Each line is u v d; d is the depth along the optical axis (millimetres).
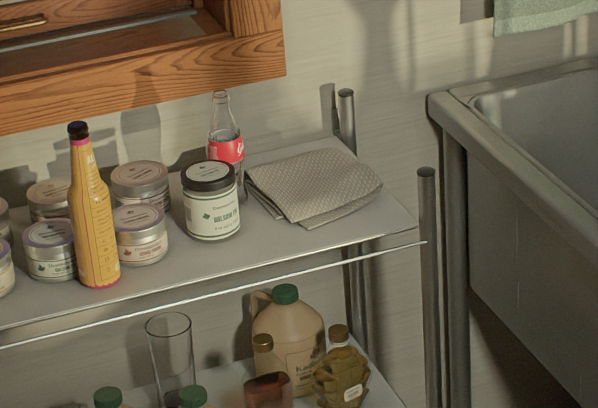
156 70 2255
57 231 2066
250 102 2354
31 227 2081
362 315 2533
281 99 2370
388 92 2432
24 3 2302
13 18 2304
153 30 2315
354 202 2181
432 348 2231
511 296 2384
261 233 2137
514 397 2801
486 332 2712
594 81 2473
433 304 2197
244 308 2511
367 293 2585
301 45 2343
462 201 2496
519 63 2495
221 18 2300
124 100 2258
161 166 2216
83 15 2341
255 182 2231
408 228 2128
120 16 2362
